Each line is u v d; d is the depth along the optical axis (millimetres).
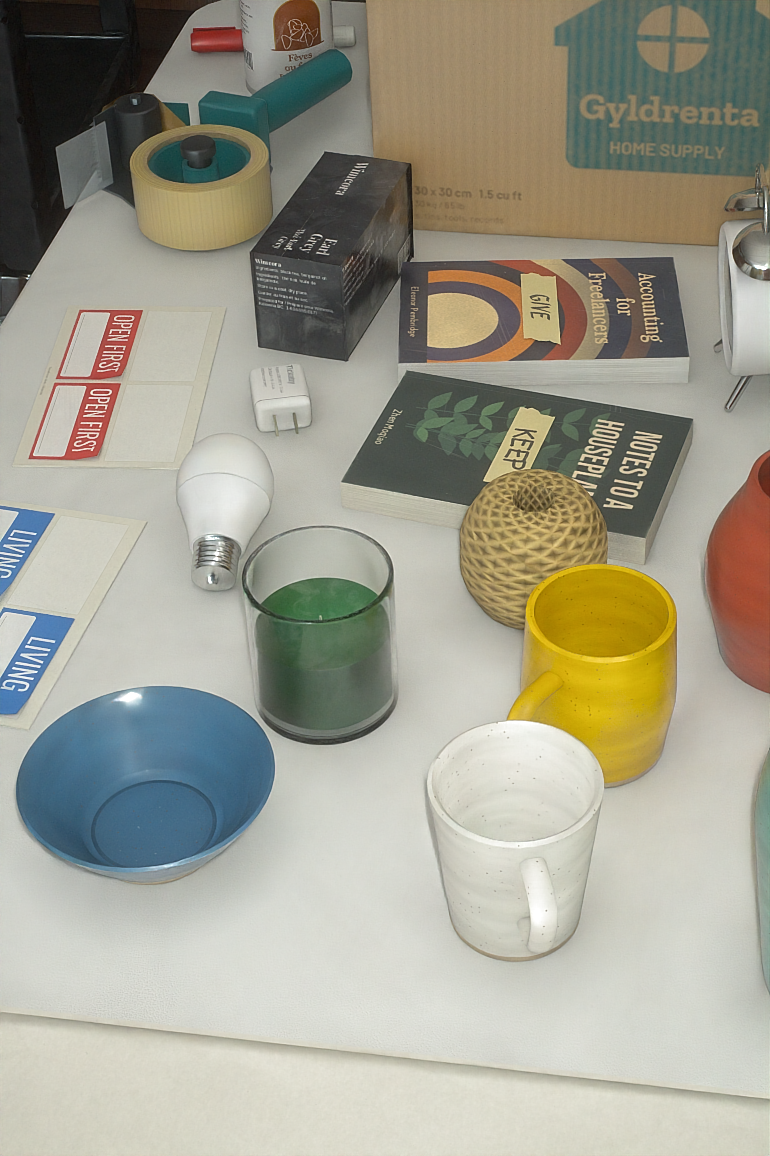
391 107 1456
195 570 1197
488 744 992
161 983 992
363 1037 964
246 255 1500
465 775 994
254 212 1497
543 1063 949
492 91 1434
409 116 1458
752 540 1077
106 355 1405
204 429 1338
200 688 1150
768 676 1116
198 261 1496
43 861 1055
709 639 1166
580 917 1014
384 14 1411
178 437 1330
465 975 989
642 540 1206
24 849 1062
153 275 1484
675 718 1118
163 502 1280
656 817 1063
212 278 1478
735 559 1086
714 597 1109
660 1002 973
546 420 1296
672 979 983
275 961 1000
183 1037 944
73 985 993
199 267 1490
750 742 1102
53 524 1266
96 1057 938
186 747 1084
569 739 979
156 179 1480
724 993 976
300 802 1081
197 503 1212
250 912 1024
